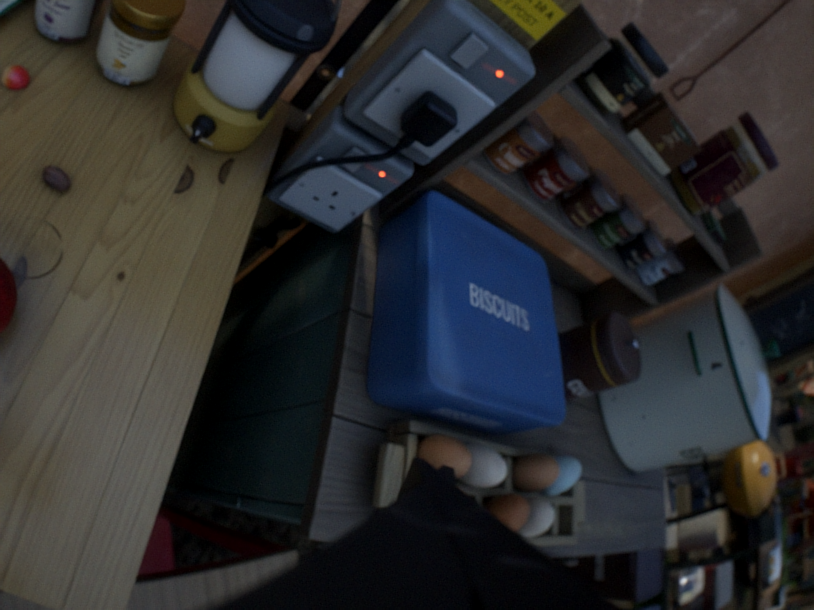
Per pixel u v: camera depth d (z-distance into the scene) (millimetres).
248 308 801
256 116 459
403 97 370
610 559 719
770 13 347
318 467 357
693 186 409
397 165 443
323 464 354
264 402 547
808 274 501
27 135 388
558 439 498
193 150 474
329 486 342
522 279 492
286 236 914
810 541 2452
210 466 581
